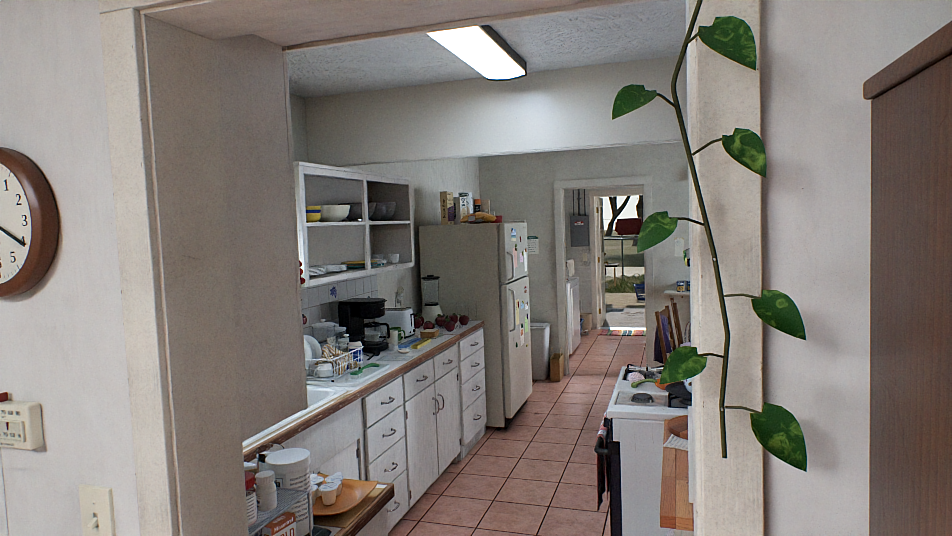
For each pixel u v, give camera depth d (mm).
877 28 661
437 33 2258
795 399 713
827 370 701
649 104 3019
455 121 3328
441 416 3942
